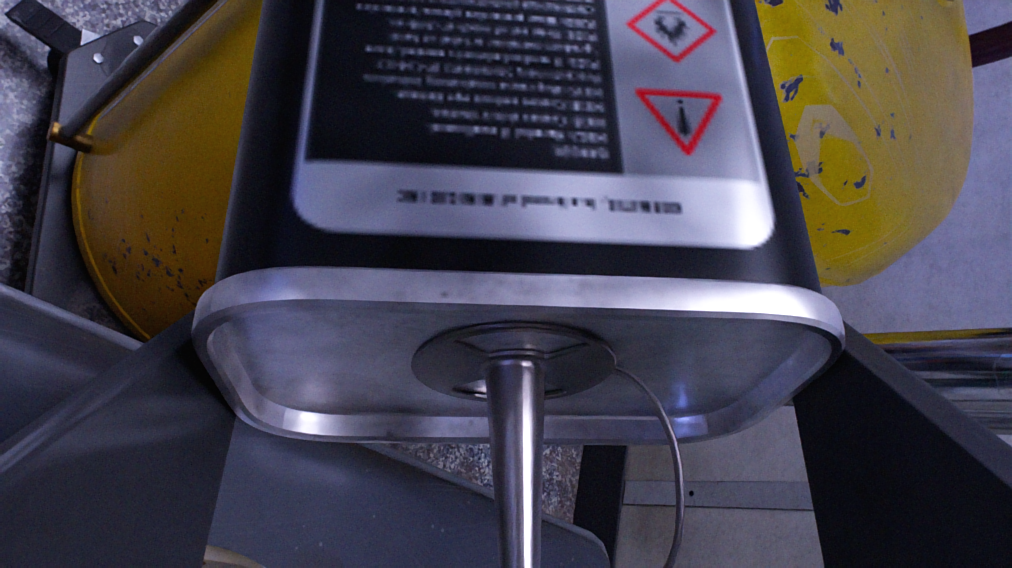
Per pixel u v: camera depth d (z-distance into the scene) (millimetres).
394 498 384
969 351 197
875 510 82
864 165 304
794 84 279
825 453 96
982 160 1011
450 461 1080
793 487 1008
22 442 65
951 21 360
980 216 983
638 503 1165
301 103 88
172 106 522
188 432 91
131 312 658
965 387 197
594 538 508
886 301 1024
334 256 79
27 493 61
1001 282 934
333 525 357
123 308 661
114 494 74
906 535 76
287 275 76
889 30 311
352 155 85
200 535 95
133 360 84
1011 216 956
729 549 1038
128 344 324
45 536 64
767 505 1023
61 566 66
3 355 278
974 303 946
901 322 999
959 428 70
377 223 81
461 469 1092
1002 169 988
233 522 325
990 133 1018
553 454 1229
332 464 364
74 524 68
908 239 355
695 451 1135
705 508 1087
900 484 77
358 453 379
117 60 733
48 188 673
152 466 82
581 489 1247
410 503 389
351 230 80
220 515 322
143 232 577
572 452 1261
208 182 496
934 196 351
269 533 335
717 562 1042
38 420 69
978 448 66
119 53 735
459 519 412
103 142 624
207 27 507
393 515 381
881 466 81
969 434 69
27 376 282
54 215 673
